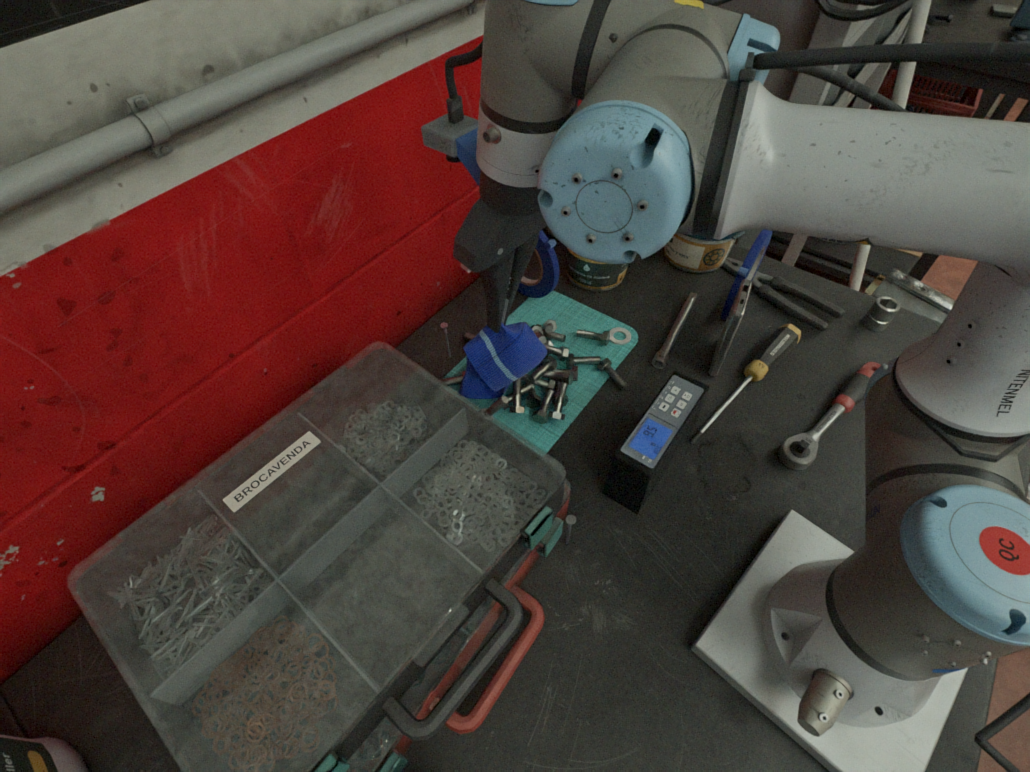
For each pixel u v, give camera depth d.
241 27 0.381
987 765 1.082
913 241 0.199
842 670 0.384
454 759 0.423
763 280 0.763
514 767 0.418
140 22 0.333
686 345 0.696
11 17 0.285
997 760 0.388
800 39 0.720
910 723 0.412
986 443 0.335
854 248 1.912
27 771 0.360
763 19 0.731
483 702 0.421
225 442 0.553
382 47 0.483
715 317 0.727
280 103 0.432
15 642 0.461
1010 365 0.304
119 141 0.333
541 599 0.500
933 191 0.183
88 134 0.326
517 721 0.438
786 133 0.197
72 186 0.344
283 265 0.509
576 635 0.479
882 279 1.461
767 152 0.198
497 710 0.444
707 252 0.748
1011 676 1.183
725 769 0.413
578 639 0.477
